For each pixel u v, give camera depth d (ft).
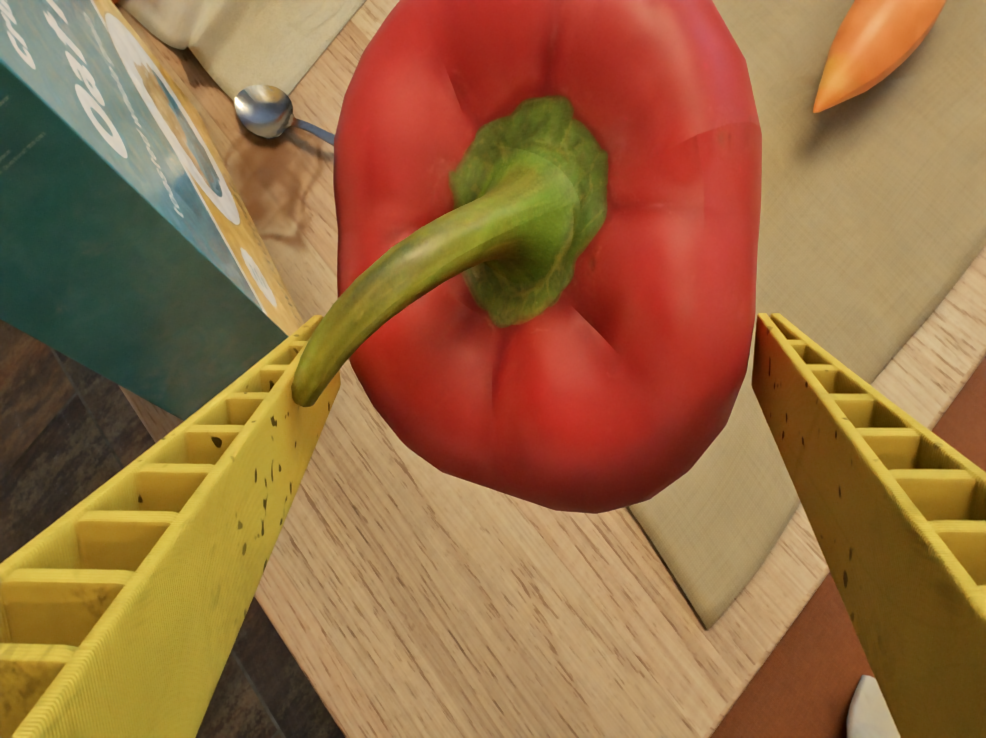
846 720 2.182
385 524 1.602
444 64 0.450
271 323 1.431
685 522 1.489
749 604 1.451
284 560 1.622
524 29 0.430
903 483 0.296
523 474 0.436
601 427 0.416
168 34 1.964
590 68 0.417
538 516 1.553
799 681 2.228
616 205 0.421
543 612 1.511
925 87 1.604
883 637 0.291
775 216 1.599
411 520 1.595
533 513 1.556
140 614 0.248
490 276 0.454
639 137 0.412
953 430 2.314
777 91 1.658
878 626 0.295
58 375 4.674
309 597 1.596
